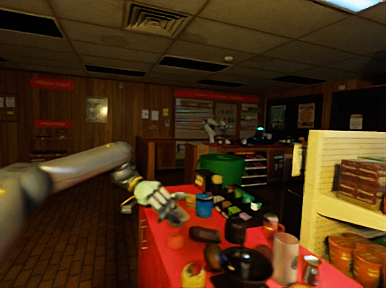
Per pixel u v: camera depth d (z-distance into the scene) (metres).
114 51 2.986
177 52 2.927
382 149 1.066
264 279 0.506
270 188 4.494
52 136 4.655
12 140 4.487
